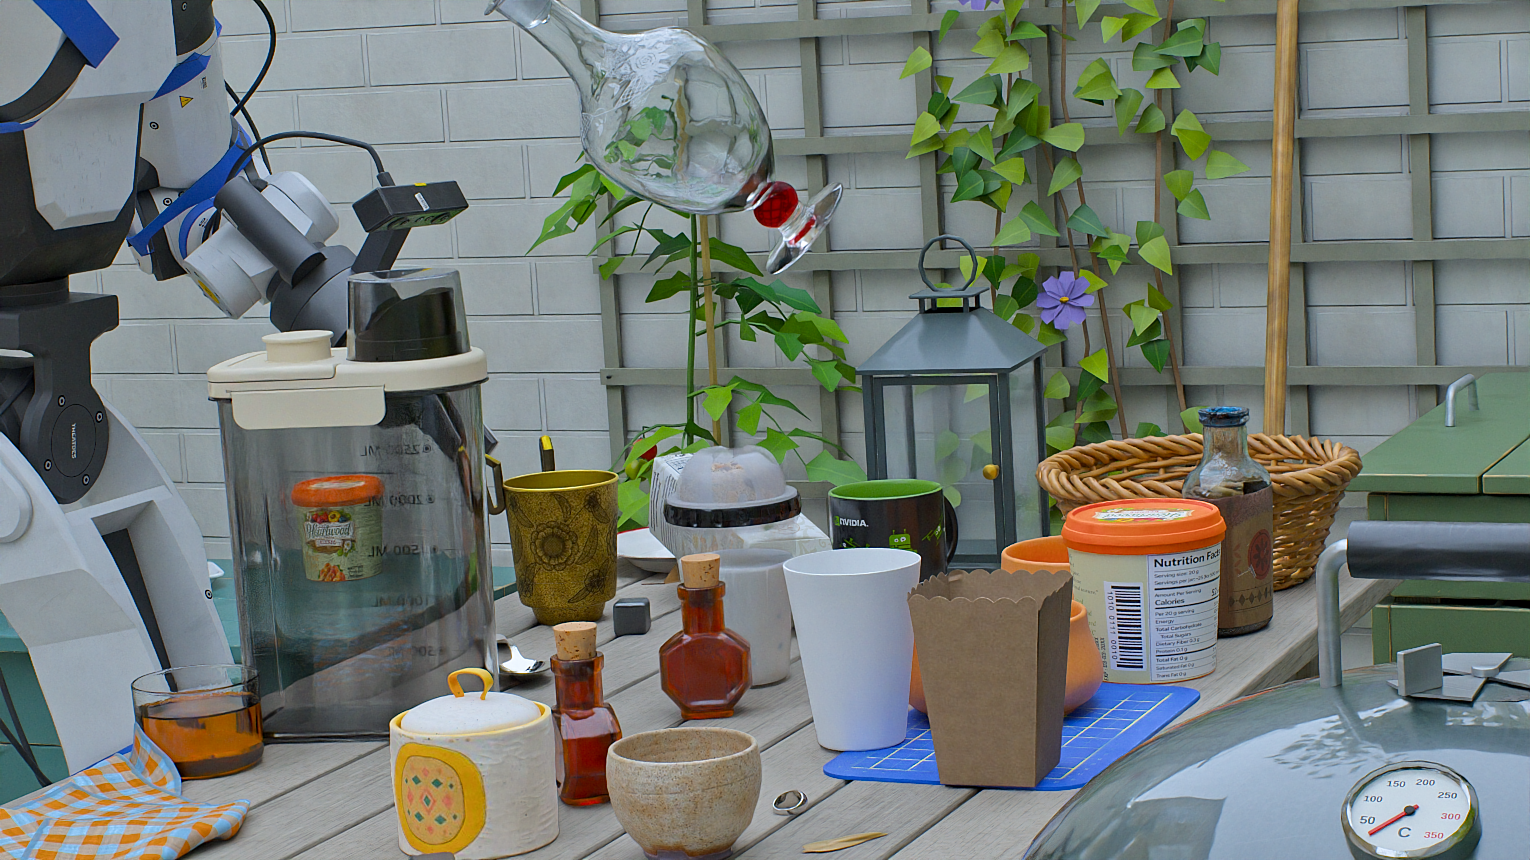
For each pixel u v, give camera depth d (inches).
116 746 97.32
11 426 97.14
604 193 145.17
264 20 162.86
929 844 71.62
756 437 154.88
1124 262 144.58
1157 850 51.23
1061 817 55.29
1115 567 85.42
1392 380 140.29
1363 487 113.52
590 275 157.30
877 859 70.77
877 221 150.46
